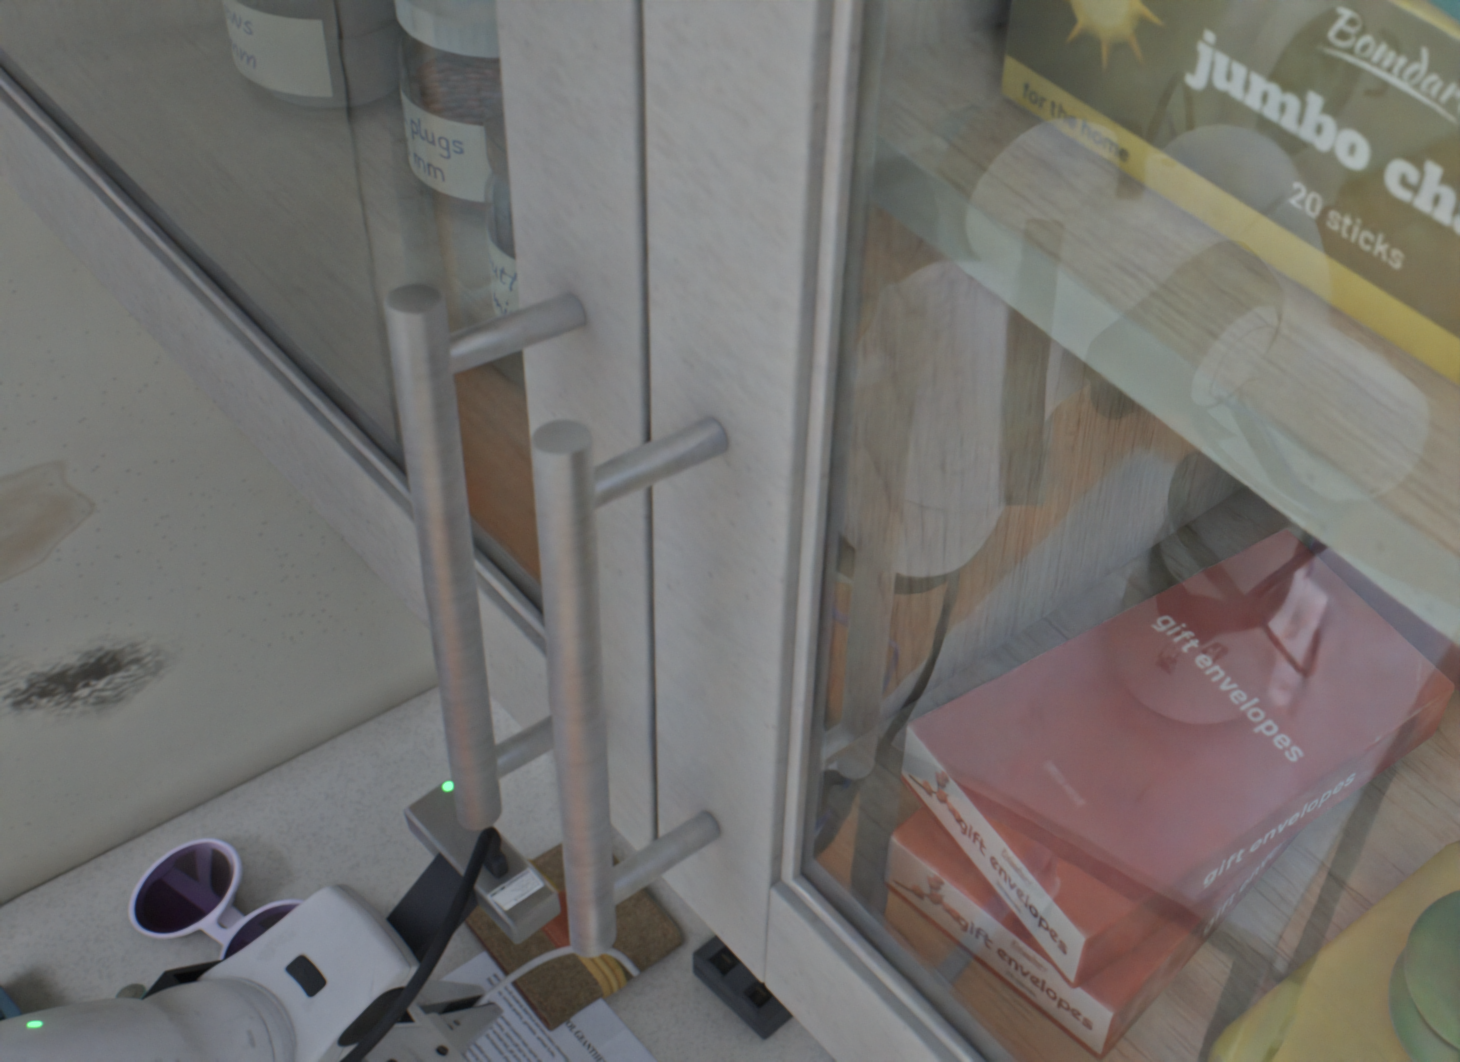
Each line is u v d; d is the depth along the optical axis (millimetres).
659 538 423
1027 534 578
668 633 443
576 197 380
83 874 997
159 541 925
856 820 536
